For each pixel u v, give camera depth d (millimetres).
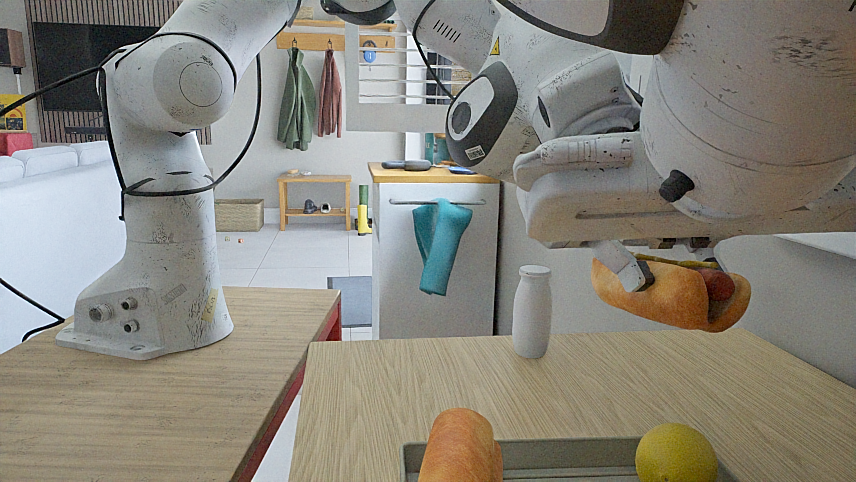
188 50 635
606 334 742
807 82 158
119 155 724
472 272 2056
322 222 5411
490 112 546
